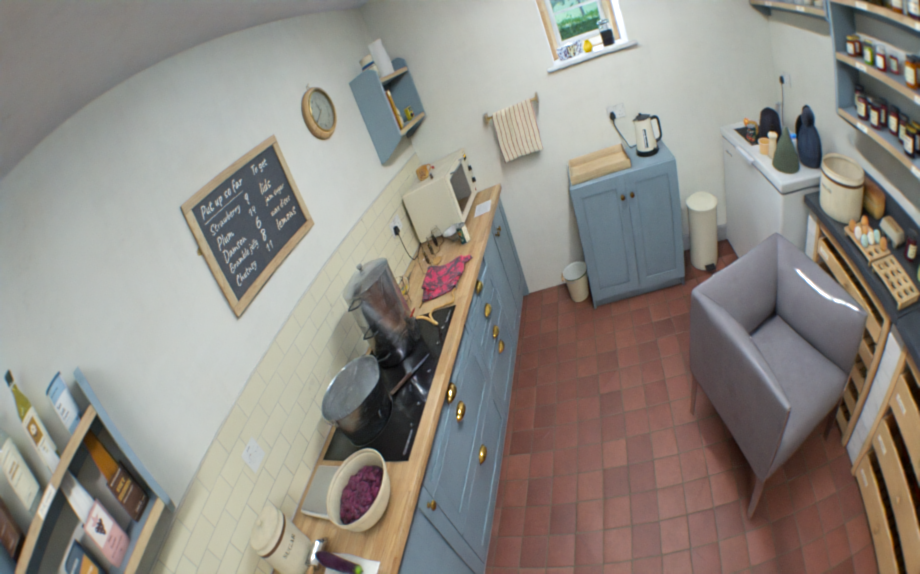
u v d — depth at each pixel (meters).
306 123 1.637
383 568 0.942
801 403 0.971
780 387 0.873
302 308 1.506
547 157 2.595
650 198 2.149
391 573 0.931
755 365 0.988
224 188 1.141
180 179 0.946
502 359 2.304
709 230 2.215
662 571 1.282
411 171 2.673
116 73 0.576
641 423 1.877
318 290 1.620
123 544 0.486
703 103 2.030
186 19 0.753
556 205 2.781
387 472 1.113
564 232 2.885
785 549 0.965
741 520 1.202
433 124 2.647
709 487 1.411
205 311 1.031
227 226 1.150
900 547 0.427
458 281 1.942
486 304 2.150
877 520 0.595
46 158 0.369
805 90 1.334
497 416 2.069
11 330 0.257
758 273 1.269
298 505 1.275
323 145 1.769
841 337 0.880
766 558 1.007
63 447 0.411
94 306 0.591
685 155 2.277
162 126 0.851
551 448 2.069
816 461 1.085
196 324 0.987
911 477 0.457
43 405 0.360
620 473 1.742
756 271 1.274
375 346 1.619
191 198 0.981
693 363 1.529
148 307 0.800
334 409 1.440
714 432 1.581
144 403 0.741
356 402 1.542
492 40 2.221
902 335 0.524
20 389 0.276
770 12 1.412
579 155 2.524
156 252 0.843
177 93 0.905
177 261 0.929
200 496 0.870
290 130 1.535
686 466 1.558
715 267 2.285
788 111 1.640
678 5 1.733
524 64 2.267
